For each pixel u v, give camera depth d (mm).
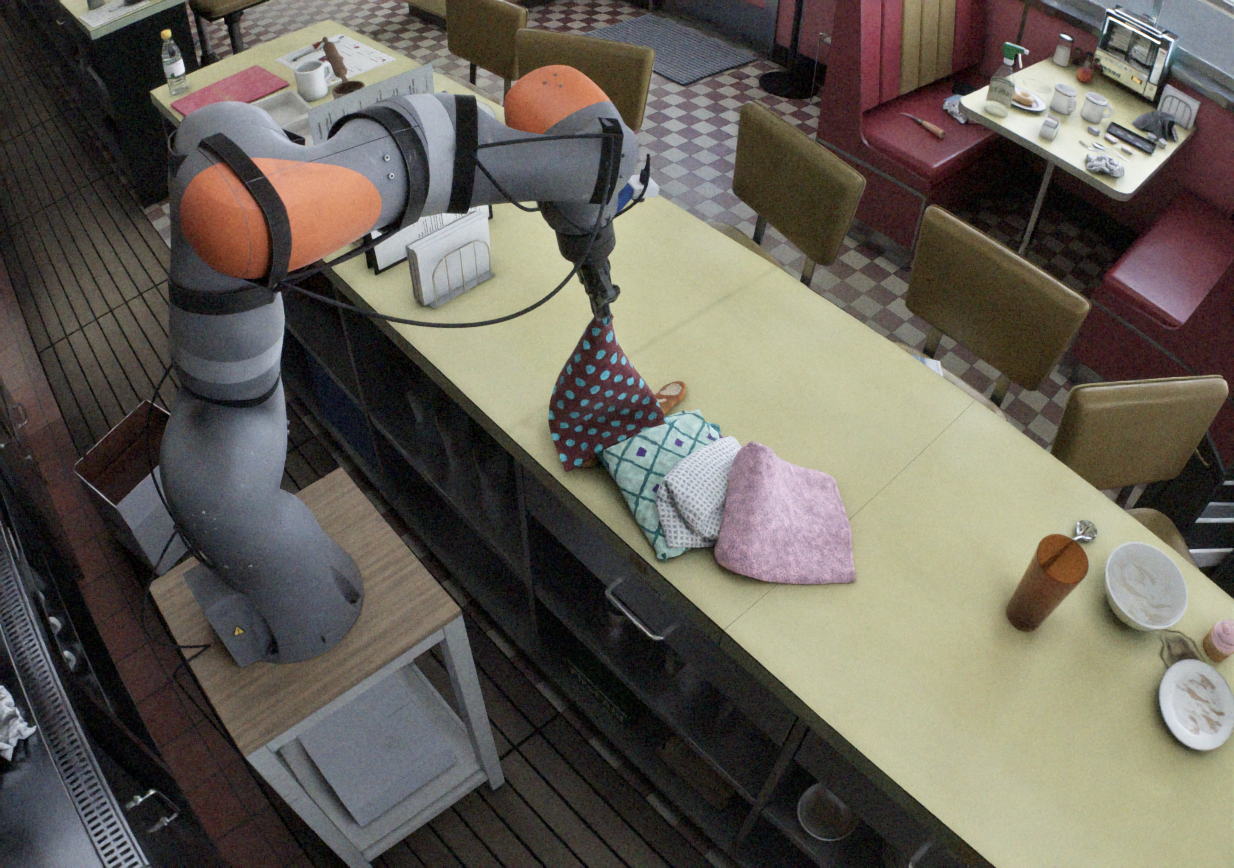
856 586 1260
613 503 1360
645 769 1883
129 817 1041
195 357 877
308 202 750
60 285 3247
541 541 1707
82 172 3892
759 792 1503
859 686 1151
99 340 3004
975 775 1053
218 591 1188
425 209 894
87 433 2687
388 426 2085
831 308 1678
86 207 3654
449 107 867
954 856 1048
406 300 1677
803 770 1532
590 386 1316
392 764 1749
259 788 1927
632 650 1703
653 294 1693
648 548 1305
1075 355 2847
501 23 2659
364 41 2557
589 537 1435
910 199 3101
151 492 2181
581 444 1385
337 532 1447
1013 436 1462
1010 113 2742
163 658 2148
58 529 2130
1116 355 2701
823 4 4100
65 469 2578
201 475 992
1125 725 1084
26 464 2134
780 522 1272
